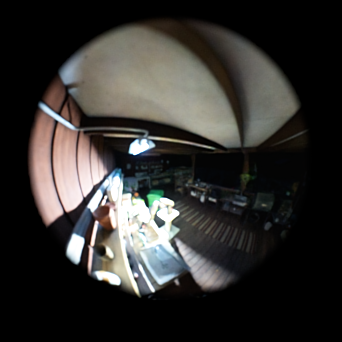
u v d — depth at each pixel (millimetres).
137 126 512
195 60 82
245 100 174
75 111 111
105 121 356
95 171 480
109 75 88
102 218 195
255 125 347
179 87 227
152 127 587
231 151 2077
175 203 2790
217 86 175
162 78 175
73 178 152
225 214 1563
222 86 93
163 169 5568
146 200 2951
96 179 478
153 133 595
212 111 386
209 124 602
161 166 5338
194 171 3649
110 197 549
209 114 432
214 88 193
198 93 252
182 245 844
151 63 98
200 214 1923
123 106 314
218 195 2086
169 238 1075
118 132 428
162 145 1333
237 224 930
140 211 1243
